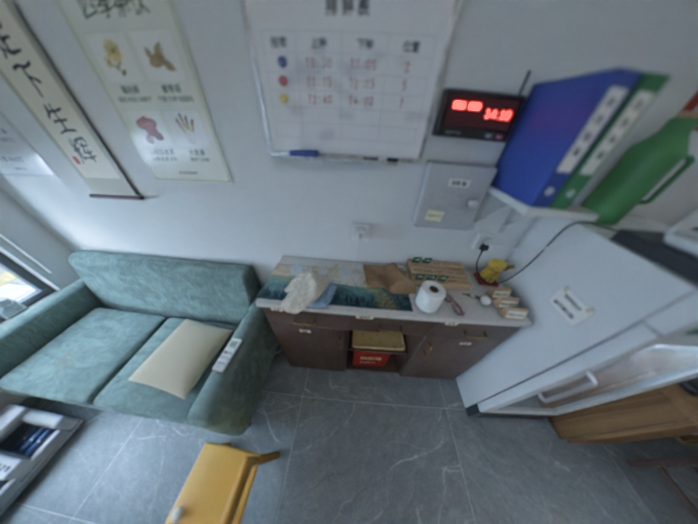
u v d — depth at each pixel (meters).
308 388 1.184
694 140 0.534
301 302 0.710
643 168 0.500
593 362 0.524
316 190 0.764
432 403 1.138
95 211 0.911
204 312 1.144
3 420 0.804
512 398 0.790
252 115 0.607
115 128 0.652
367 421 1.058
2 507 0.680
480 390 0.992
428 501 0.814
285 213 0.843
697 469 0.788
